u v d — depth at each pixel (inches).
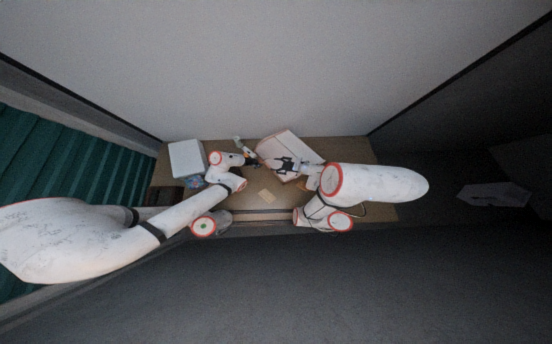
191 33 14.47
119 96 22.61
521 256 27.99
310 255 33.98
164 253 40.96
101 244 8.30
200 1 12.18
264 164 36.92
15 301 19.44
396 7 12.99
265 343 13.78
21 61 16.69
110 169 33.57
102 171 31.49
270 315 17.06
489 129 47.19
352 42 15.81
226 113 27.92
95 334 15.78
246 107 26.31
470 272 23.58
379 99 25.32
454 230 48.13
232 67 18.31
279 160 28.65
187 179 32.11
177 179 35.55
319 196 14.31
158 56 16.63
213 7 12.58
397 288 20.63
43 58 16.43
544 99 32.18
